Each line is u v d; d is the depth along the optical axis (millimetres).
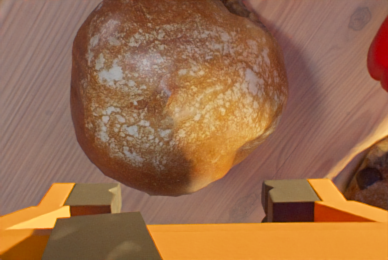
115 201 130
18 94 267
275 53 260
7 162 285
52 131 285
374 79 329
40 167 295
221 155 250
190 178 256
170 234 81
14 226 106
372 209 113
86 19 252
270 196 123
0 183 290
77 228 78
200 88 233
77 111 259
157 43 230
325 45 328
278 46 271
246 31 249
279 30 308
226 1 267
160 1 235
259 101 248
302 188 127
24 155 287
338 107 363
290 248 76
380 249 76
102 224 80
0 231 85
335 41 330
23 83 264
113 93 236
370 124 385
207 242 78
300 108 349
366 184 390
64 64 267
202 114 236
